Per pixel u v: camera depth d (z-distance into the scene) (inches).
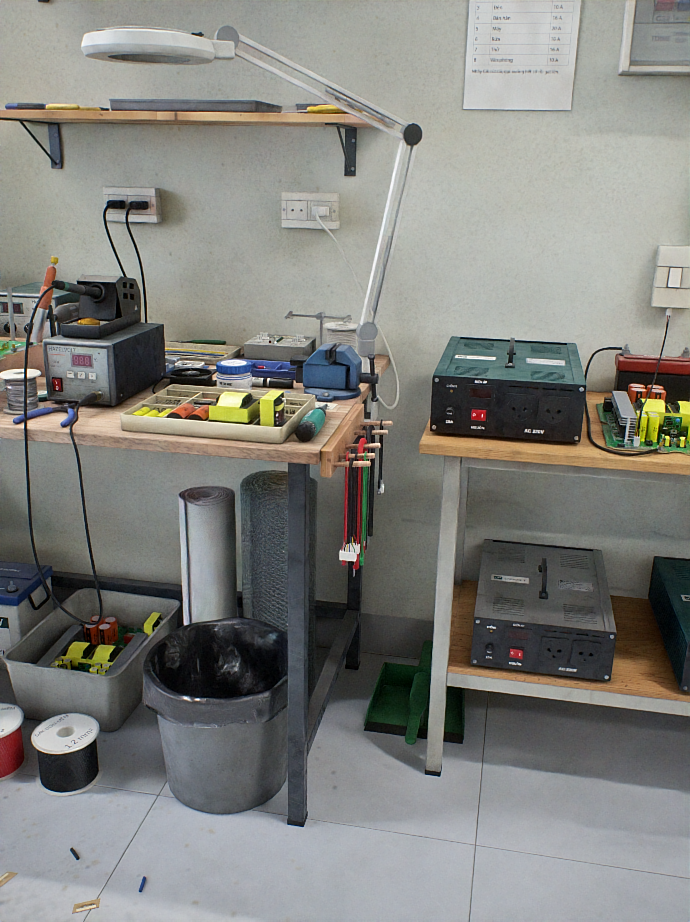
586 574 71.90
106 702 72.00
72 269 79.83
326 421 56.45
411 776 69.04
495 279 72.94
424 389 77.01
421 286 74.29
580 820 64.79
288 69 70.95
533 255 71.78
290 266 75.90
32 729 73.64
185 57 54.04
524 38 66.88
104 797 66.04
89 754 66.59
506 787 68.06
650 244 69.81
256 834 62.75
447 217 72.15
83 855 60.52
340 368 61.75
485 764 70.62
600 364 73.45
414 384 77.04
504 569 72.46
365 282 75.09
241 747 62.31
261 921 55.59
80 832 62.57
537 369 62.42
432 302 74.53
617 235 70.08
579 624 64.02
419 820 64.44
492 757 71.47
